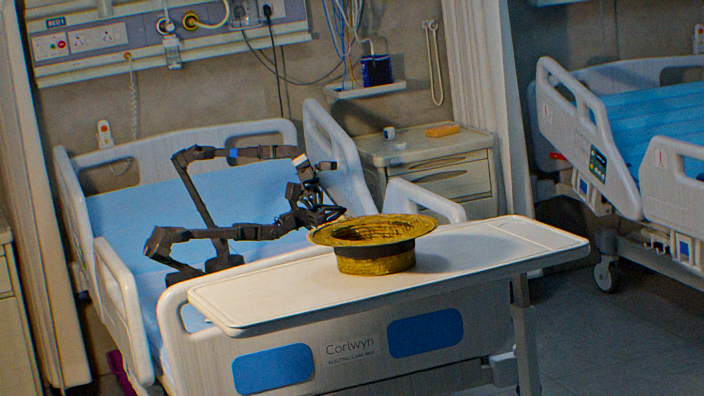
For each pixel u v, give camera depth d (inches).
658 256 211.02
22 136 185.00
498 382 147.19
